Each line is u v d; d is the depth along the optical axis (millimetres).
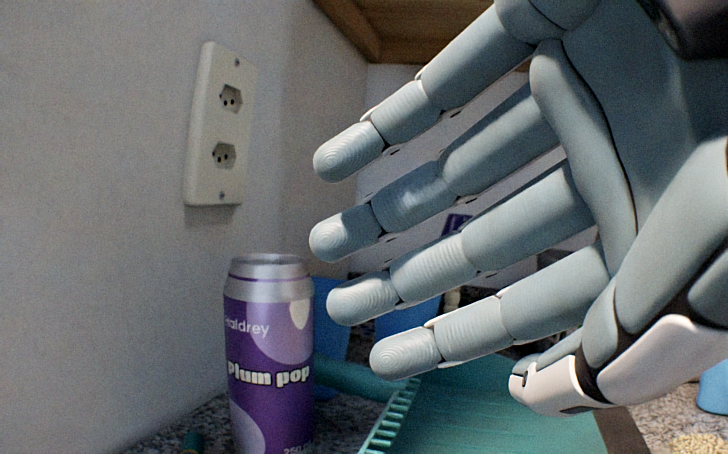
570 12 63
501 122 106
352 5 540
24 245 173
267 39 391
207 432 300
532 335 116
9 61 143
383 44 685
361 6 559
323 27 512
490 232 121
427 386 429
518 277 673
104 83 215
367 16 595
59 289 201
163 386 298
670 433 298
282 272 247
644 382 54
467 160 118
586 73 71
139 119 252
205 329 352
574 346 78
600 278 92
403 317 445
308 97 501
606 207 77
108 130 227
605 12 56
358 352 526
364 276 148
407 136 125
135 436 263
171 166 291
